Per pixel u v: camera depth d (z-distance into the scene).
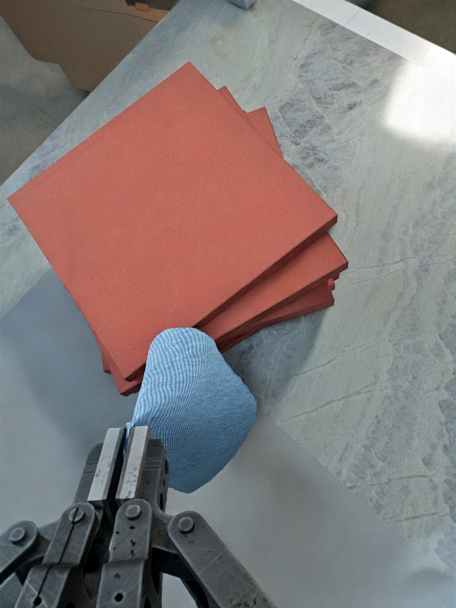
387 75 0.492
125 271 0.383
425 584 0.362
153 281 0.375
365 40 0.509
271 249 0.365
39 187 0.422
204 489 0.411
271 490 0.401
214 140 0.402
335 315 0.433
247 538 0.394
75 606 0.146
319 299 0.393
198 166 0.398
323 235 0.377
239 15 0.550
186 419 0.235
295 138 0.491
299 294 0.376
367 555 0.374
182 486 0.282
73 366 0.466
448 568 0.363
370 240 0.446
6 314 0.496
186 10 0.567
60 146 0.545
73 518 0.162
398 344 0.415
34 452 0.449
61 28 1.293
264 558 0.387
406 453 0.390
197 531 0.155
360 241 0.448
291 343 0.433
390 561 0.370
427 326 0.415
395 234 0.443
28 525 0.164
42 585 0.140
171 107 0.420
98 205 0.405
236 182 0.387
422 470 0.385
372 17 0.519
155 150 0.410
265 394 0.425
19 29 1.368
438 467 0.383
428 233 0.438
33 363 0.475
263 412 0.421
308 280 0.368
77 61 1.414
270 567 0.385
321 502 0.391
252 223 0.374
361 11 0.523
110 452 0.189
